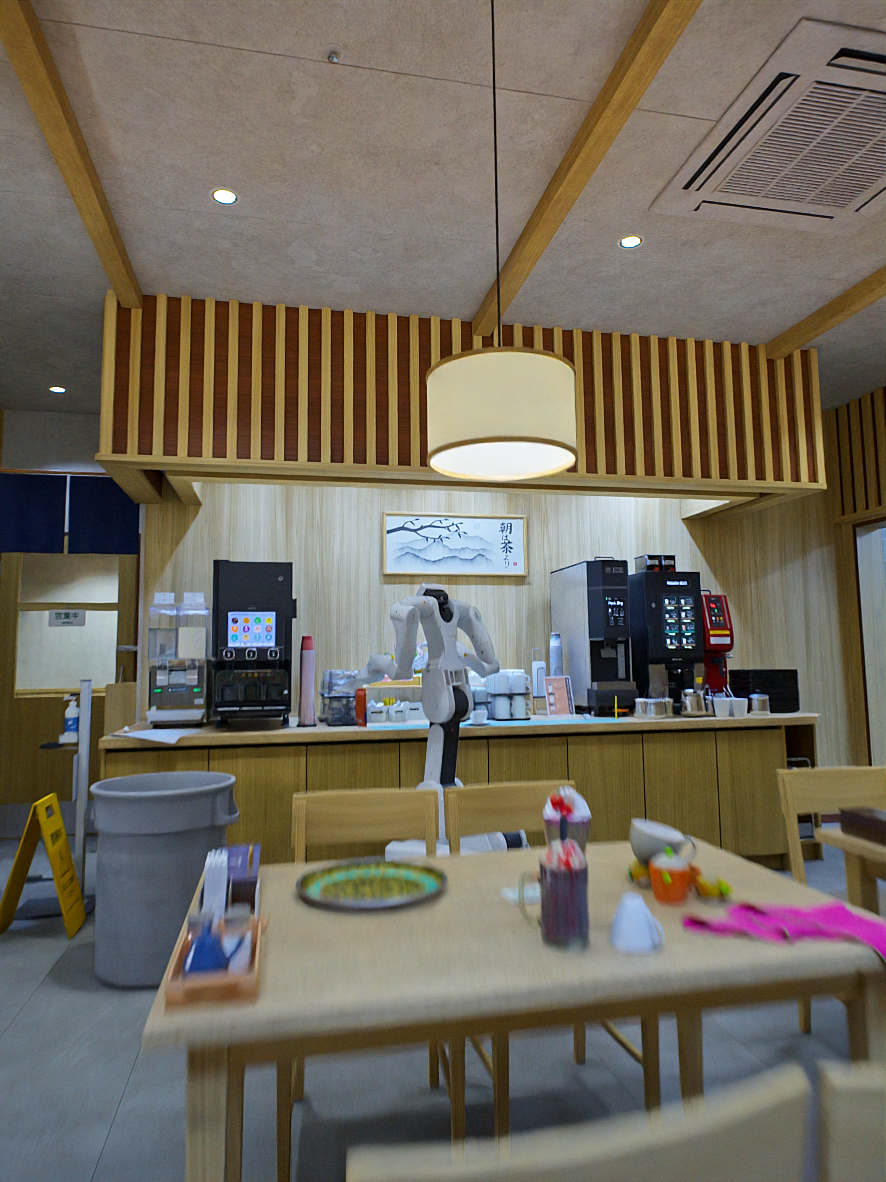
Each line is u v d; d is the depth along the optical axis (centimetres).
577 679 458.1
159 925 279.2
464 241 332.9
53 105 236.5
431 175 287.3
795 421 448.1
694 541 537.7
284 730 378.5
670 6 203.5
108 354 367.8
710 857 174.6
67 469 549.0
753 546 547.3
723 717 423.8
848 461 551.0
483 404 140.7
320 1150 184.4
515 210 310.4
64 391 508.7
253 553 472.6
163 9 212.9
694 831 407.5
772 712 448.3
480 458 169.0
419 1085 212.0
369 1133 190.8
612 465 421.1
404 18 216.9
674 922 132.2
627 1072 217.3
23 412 546.7
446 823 221.8
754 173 284.2
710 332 429.7
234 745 366.9
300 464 381.9
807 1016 239.0
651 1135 60.9
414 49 227.9
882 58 230.7
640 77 228.2
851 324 421.7
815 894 146.6
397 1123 194.7
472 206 307.3
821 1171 70.0
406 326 404.2
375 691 479.7
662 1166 61.4
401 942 124.5
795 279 370.4
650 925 120.8
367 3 211.8
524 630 504.5
